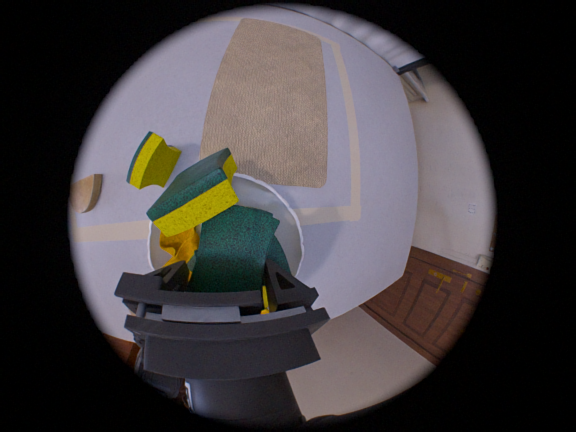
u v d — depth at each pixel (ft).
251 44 0.572
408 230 1.625
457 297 1.539
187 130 0.629
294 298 0.304
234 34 0.493
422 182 2.757
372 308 4.573
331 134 0.937
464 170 1.484
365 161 1.092
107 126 0.366
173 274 0.245
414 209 1.618
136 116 0.463
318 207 0.997
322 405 1.554
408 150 1.374
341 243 1.136
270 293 0.349
